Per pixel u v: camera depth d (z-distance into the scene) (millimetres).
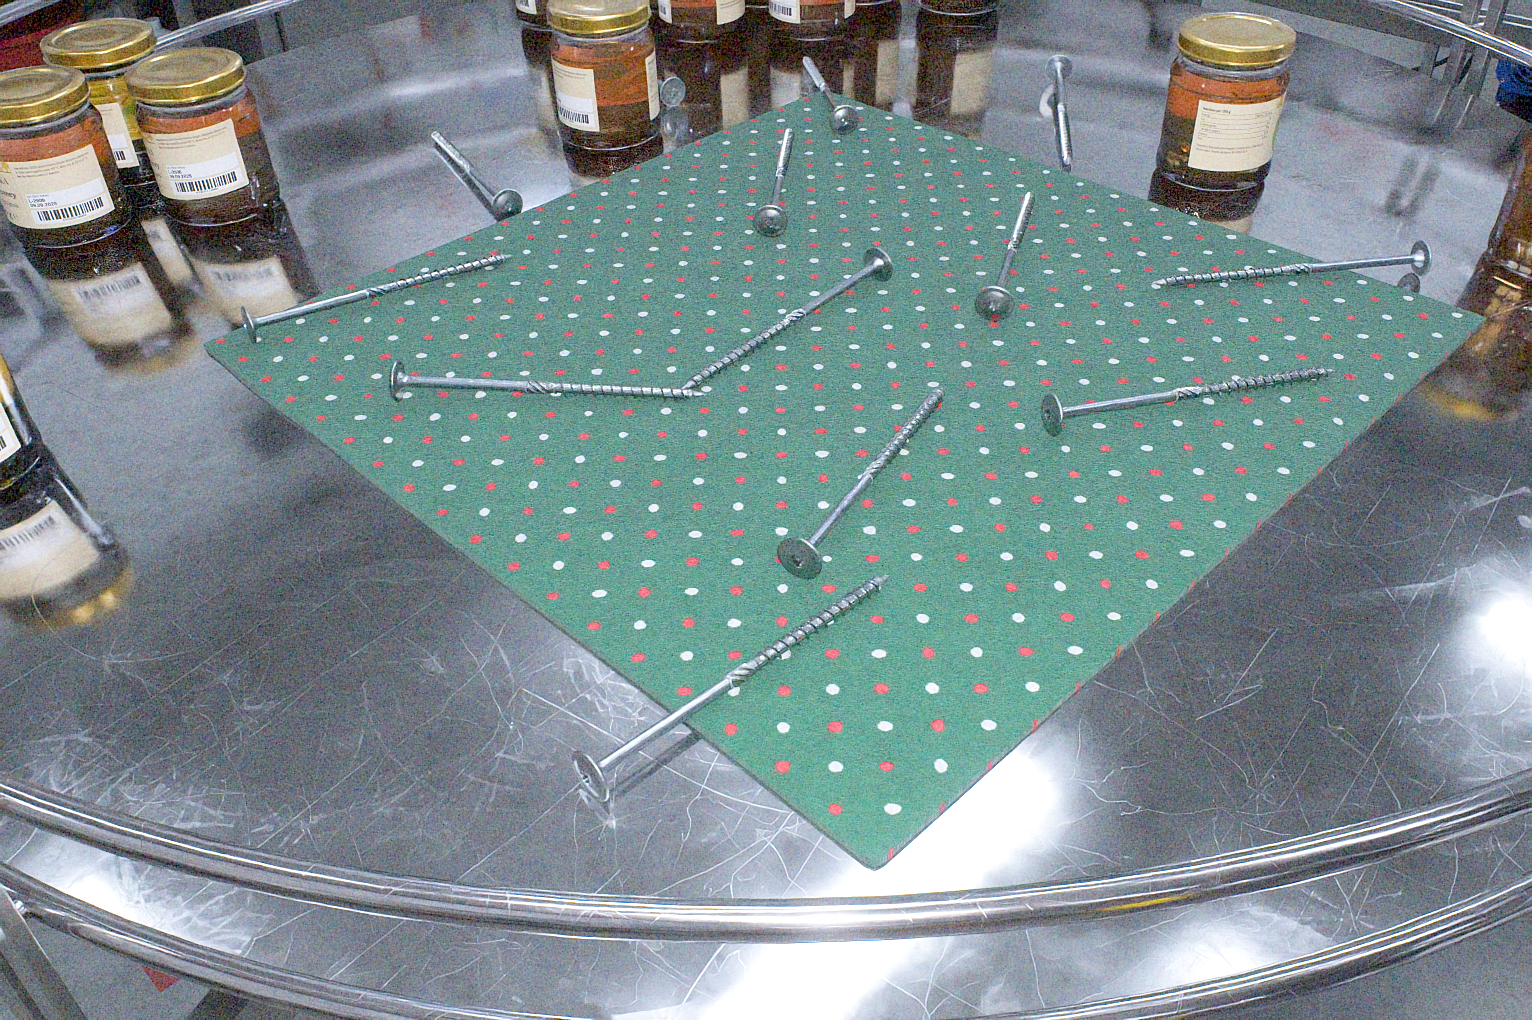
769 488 569
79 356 676
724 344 662
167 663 500
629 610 511
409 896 310
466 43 1025
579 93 833
